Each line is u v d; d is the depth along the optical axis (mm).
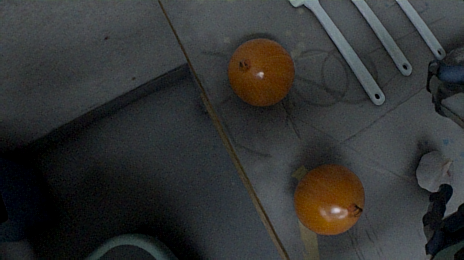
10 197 1017
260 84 405
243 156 454
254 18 499
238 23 497
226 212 1296
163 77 1327
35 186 1233
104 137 1363
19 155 1283
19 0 663
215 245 1268
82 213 1293
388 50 480
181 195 1311
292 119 465
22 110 1045
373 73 479
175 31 496
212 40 491
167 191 1314
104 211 1296
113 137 1363
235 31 494
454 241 314
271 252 1260
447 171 402
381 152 453
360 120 464
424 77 478
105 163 1339
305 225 392
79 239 1269
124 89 1284
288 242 428
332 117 465
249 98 420
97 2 810
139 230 1192
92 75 1091
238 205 1301
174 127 1371
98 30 909
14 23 712
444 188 369
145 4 912
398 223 431
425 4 508
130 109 1389
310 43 490
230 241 1271
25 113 1070
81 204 1301
